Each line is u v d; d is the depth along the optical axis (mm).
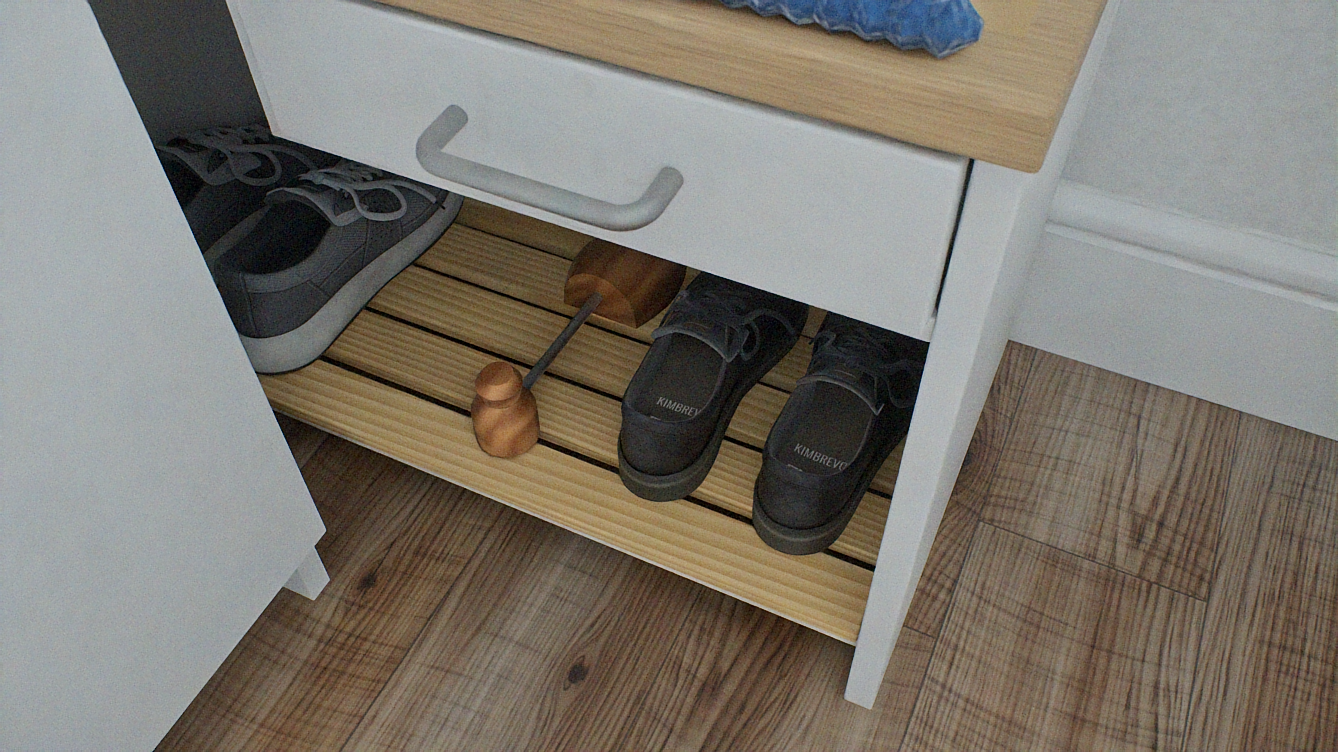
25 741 506
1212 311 778
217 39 871
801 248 419
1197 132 708
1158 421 825
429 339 792
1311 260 727
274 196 762
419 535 769
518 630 720
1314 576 737
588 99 413
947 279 413
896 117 358
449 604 734
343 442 823
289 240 802
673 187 415
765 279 439
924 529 533
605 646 712
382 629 722
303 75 476
